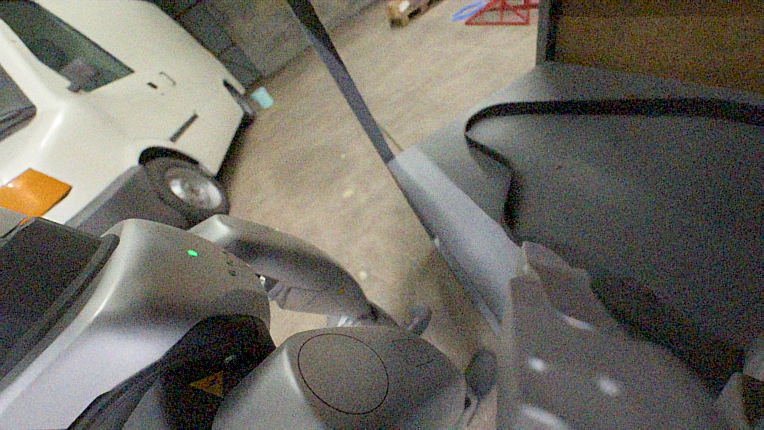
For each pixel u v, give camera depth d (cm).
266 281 30.4
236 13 650.3
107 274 10.0
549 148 34.7
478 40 187.2
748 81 27.9
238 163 285.7
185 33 345.9
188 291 11.5
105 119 142.1
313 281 32.0
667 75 34.4
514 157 36.6
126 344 9.1
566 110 37.3
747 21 25.5
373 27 435.8
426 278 83.7
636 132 30.1
